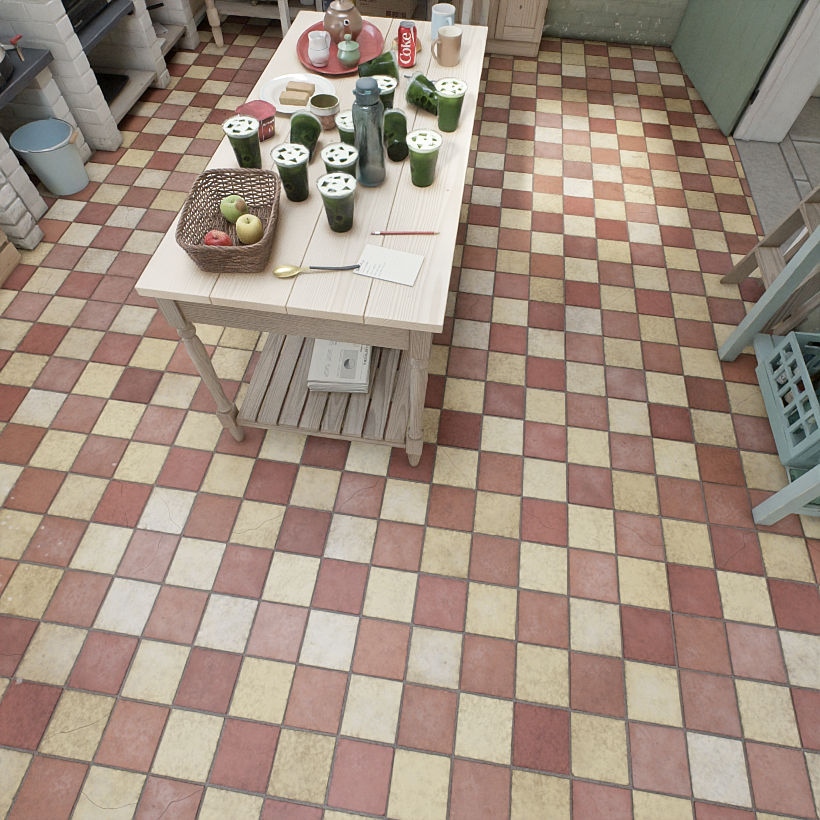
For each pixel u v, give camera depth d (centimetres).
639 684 150.3
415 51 176.6
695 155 291.7
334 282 124.5
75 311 222.0
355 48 173.4
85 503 176.4
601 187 274.6
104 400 198.5
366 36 191.6
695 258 246.7
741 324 201.4
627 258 245.9
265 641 154.6
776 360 187.6
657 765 140.0
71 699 145.8
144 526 172.6
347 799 134.9
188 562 166.5
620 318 225.6
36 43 241.4
